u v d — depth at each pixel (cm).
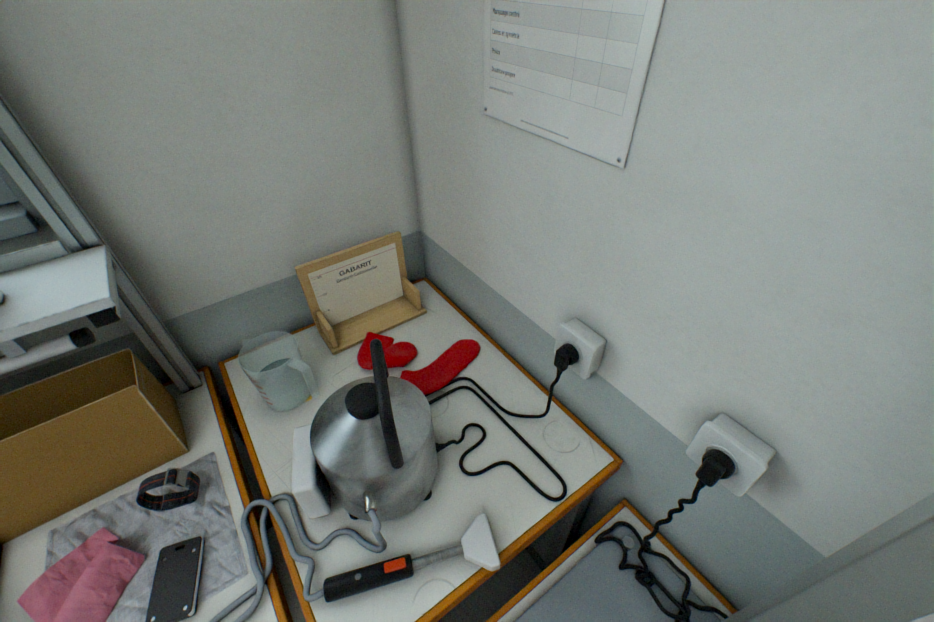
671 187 48.3
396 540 67.5
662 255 53.0
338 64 78.8
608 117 51.0
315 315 100.1
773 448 50.9
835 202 36.4
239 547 67.0
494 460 77.6
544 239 70.9
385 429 53.5
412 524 69.3
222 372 94.9
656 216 51.5
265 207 85.4
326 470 59.9
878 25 30.2
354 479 58.4
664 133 46.4
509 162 70.3
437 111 82.0
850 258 37.1
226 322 94.1
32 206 64.0
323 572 64.2
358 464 58.9
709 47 39.5
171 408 82.6
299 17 71.4
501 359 96.5
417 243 113.9
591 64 50.0
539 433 81.8
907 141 31.4
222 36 66.9
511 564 144.7
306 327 105.7
